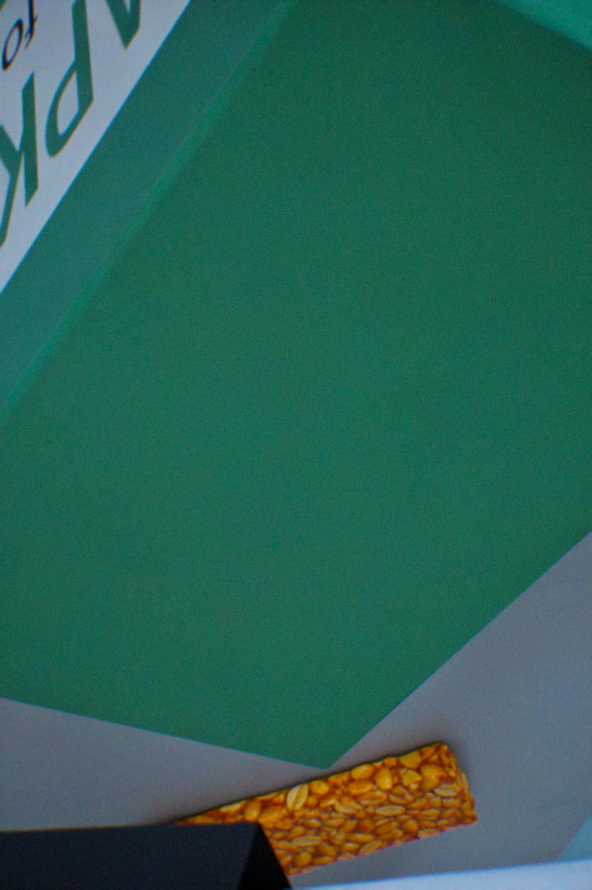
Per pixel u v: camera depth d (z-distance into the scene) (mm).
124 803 579
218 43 216
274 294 238
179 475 265
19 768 552
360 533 283
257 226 228
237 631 300
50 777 559
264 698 318
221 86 211
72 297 236
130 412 253
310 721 327
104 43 258
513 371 257
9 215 275
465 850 641
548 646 539
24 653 297
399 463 270
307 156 220
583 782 612
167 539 277
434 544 288
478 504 282
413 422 263
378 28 206
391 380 255
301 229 229
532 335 252
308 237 231
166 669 306
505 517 285
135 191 227
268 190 223
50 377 245
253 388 252
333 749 336
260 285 236
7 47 307
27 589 283
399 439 266
